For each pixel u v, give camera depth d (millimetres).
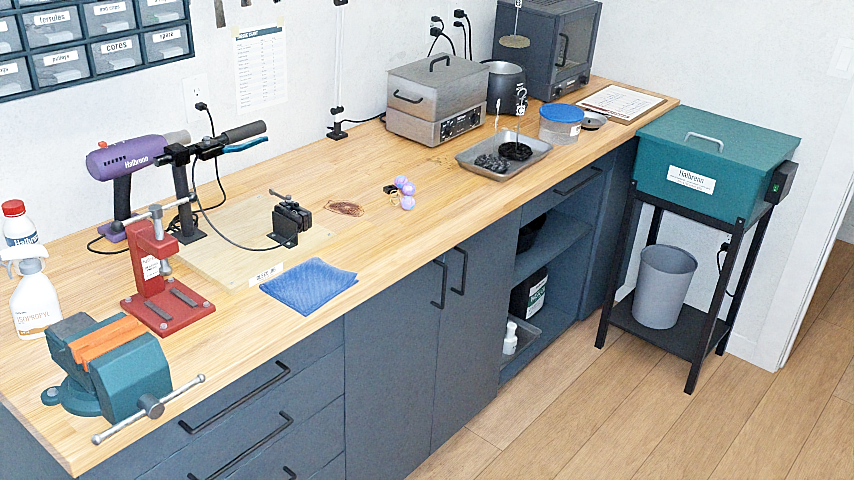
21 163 1553
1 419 1422
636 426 2517
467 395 2273
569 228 2584
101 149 1573
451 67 2187
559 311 2853
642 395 2649
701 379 2738
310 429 1679
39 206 1618
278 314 1460
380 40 2251
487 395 2394
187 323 1411
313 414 1666
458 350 2109
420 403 2050
